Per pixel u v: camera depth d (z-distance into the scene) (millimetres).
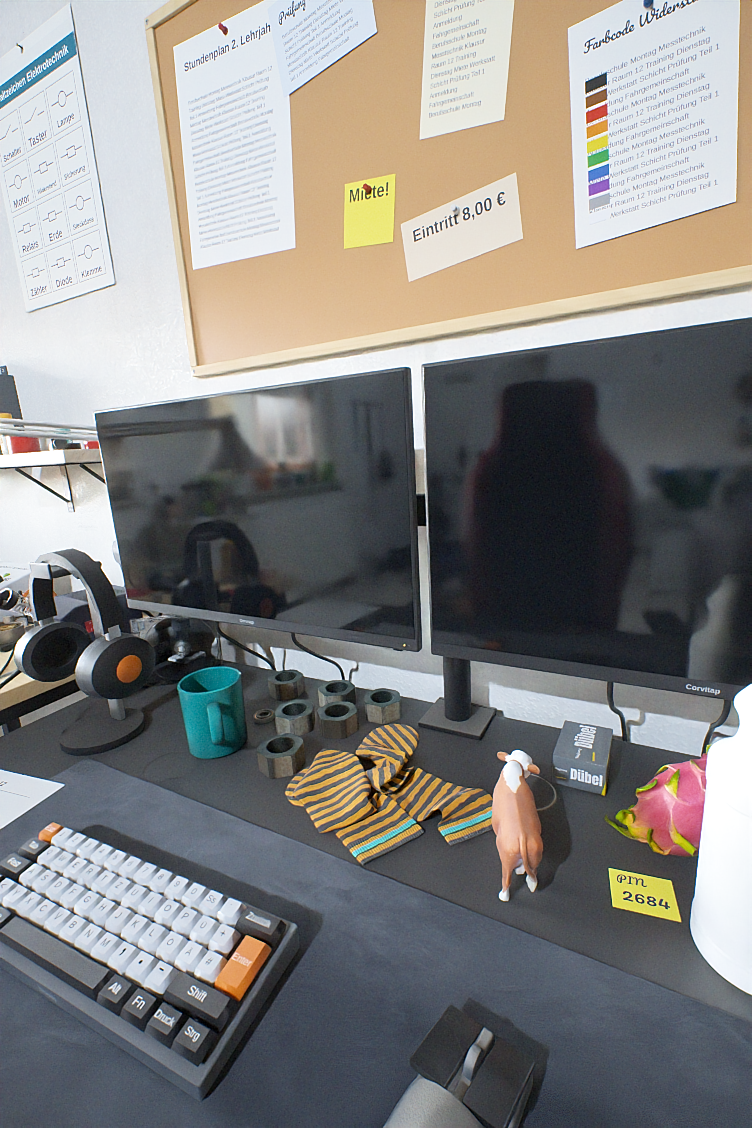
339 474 591
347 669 876
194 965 360
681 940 388
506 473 498
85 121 867
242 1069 320
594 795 550
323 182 688
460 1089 284
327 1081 311
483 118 580
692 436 419
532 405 472
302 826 529
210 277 814
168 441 713
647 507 447
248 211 752
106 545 1126
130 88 813
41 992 369
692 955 376
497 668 740
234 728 661
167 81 768
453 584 553
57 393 1084
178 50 746
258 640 965
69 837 484
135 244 884
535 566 506
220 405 653
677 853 451
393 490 562
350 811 524
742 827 329
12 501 1271
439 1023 316
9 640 931
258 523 668
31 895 423
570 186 556
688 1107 289
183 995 338
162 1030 319
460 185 608
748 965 342
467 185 605
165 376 922
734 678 445
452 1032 311
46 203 959
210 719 611
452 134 600
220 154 752
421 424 710
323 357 759
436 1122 260
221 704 642
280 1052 327
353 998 357
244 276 783
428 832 511
